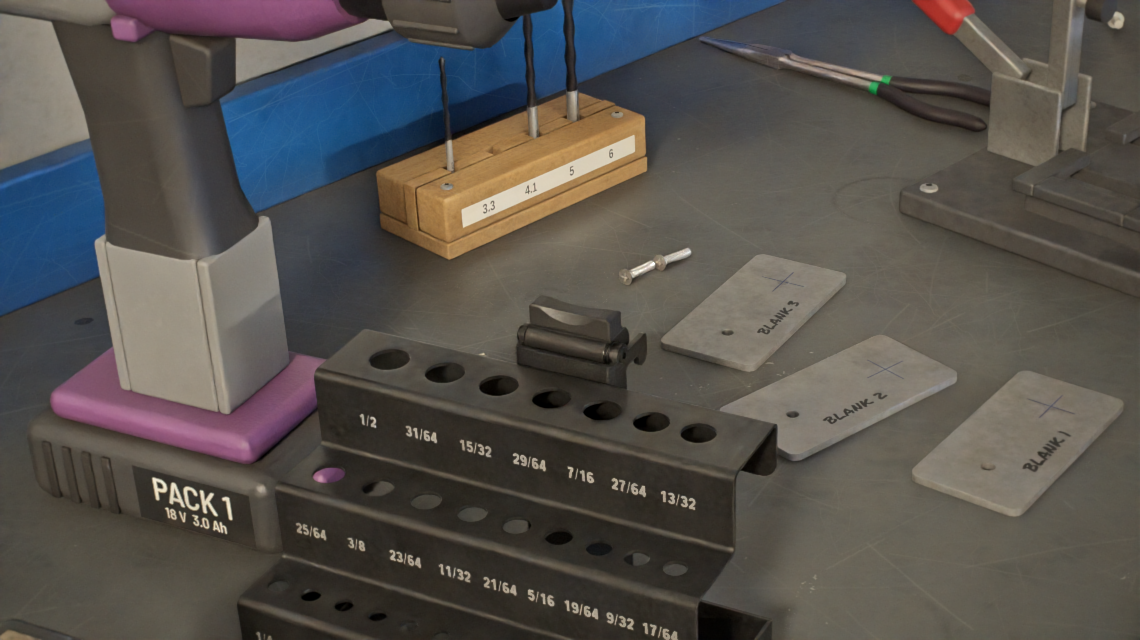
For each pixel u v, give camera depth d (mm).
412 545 578
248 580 663
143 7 593
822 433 724
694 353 783
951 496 689
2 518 703
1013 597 636
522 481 581
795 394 749
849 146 960
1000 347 780
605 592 548
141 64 618
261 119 904
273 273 679
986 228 856
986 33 909
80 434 690
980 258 849
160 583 664
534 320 599
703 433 579
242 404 677
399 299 839
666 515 560
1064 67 877
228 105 888
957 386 755
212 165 645
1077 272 827
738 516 684
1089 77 890
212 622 644
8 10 627
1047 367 765
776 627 628
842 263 850
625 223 895
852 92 1021
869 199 906
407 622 576
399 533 578
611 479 564
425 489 589
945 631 622
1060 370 762
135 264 657
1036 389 745
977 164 906
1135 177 863
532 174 888
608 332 587
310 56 937
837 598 640
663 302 826
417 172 882
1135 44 1064
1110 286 817
